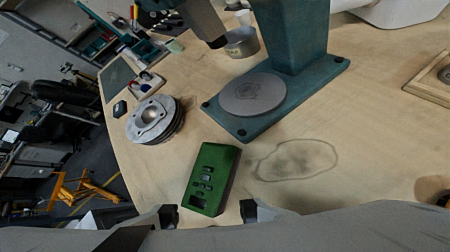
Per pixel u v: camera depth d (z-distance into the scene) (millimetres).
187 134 276
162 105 288
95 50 1694
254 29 270
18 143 1803
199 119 280
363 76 193
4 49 1336
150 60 468
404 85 165
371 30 215
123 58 664
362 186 145
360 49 210
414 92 152
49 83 1045
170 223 84
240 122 218
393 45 190
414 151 136
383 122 161
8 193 2699
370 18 210
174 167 257
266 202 179
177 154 266
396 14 170
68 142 2463
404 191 127
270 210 82
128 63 593
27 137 1660
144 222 74
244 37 311
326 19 147
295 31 140
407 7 155
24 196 2312
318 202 157
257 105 205
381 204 60
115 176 1648
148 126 274
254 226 56
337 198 151
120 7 694
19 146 1750
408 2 149
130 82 410
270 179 190
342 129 179
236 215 185
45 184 2508
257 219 90
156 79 409
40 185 2616
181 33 508
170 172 256
